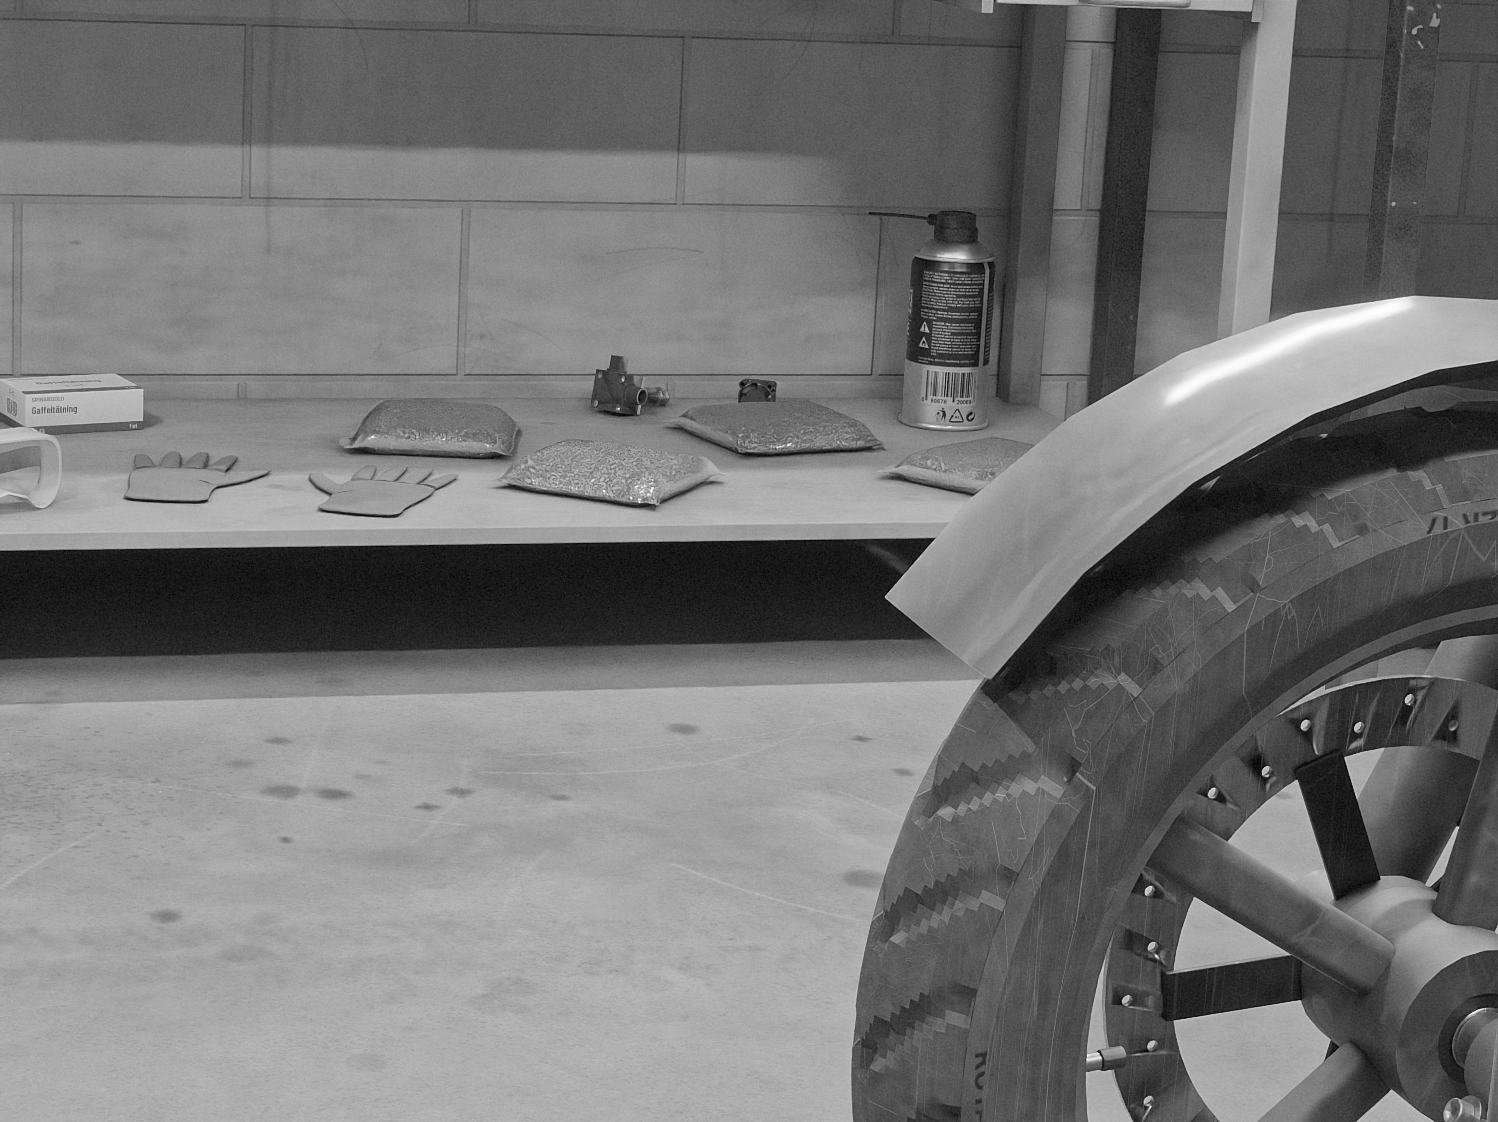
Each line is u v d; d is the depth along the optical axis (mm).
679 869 2883
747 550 4040
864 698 3435
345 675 3417
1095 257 4107
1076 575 1506
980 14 3995
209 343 3837
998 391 4096
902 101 3994
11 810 2942
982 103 4021
